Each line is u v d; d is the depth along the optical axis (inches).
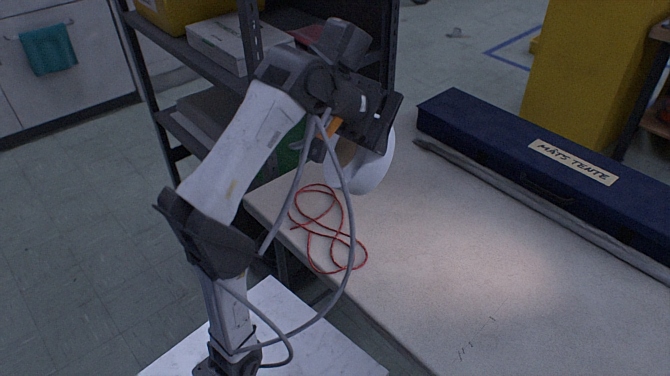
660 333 36.82
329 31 25.59
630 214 42.09
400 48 142.64
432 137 56.86
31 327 72.03
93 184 97.06
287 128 24.53
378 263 42.43
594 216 44.80
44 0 95.68
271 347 37.73
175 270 79.94
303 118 69.82
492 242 44.12
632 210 42.46
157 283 77.94
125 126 112.94
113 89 113.53
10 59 96.83
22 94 101.38
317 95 24.43
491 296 39.61
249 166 23.83
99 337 70.59
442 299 39.45
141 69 74.82
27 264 81.35
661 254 41.45
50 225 88.35
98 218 89.58
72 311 74.09
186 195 23.17
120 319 72.88
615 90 89.95
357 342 69.41
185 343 38.09
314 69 23.52
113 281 78.37
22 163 102.65
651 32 82.56
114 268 80.44
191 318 72.84
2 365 67.44
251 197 49.25
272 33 56.65
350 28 25.40
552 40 94.88
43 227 87.98
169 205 23.22
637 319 37.78
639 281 40.56
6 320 73.02
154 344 69.60
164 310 74.00
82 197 94.11
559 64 95.99
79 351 68.92
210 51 56.31
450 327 37.46
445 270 41.73
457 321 37.86
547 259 42.51
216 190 22.77
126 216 89.88
